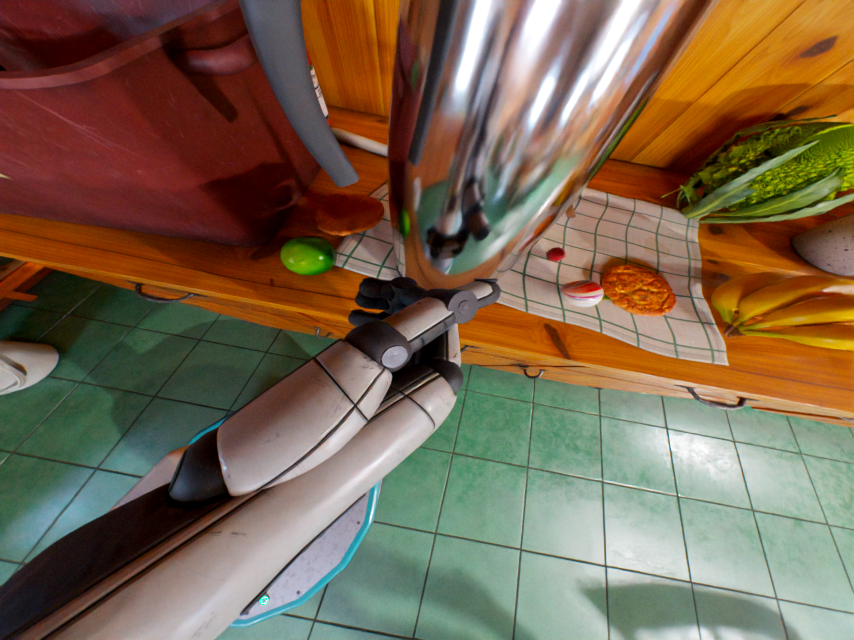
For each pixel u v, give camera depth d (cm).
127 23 25.4
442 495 87.3
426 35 7.1
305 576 58.1
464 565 79.3
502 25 6.1
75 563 5.4
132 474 82.9
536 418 102.1
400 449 8.4
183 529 5.8
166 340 103.9
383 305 19.0
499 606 75.7
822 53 27.6
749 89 31.7
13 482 79.3
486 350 40.5
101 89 12.2
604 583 80.2
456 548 81.1
